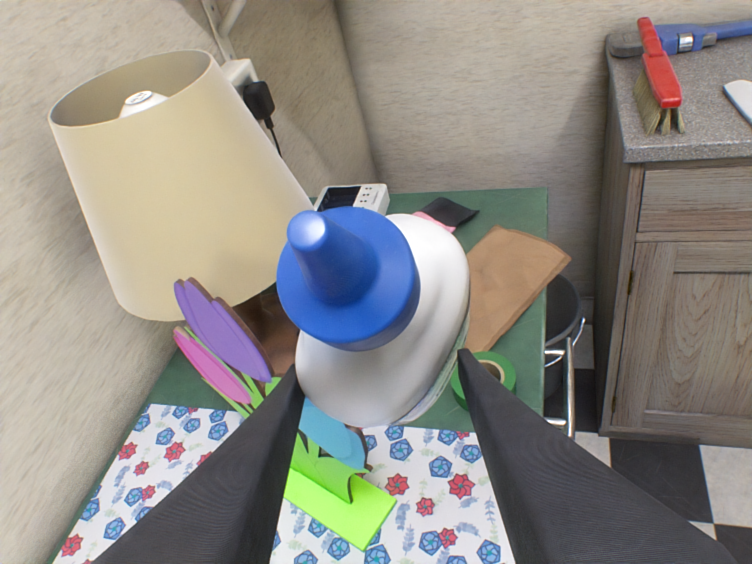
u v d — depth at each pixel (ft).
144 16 2.040
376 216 0.373
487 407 0.430
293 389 0.509
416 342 0.461
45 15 1.640
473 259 2.216
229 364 1.322
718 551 0.259
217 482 0.357
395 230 0.369
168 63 1.613
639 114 2.763
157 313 1.546
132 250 1.443
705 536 0.269
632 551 0.263
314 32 3.480
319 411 1.154
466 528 1.452
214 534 0.305
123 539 0.308
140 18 2.020
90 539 1.657
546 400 4.865
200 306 1.158
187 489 0.352
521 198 2.459
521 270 2.112
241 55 2.675
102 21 1.850
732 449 4.210
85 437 1.797
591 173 4.272
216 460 0.386
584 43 3.621
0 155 1.512
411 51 3.919
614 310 3.368
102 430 1.865
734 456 4.168
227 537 0.304
